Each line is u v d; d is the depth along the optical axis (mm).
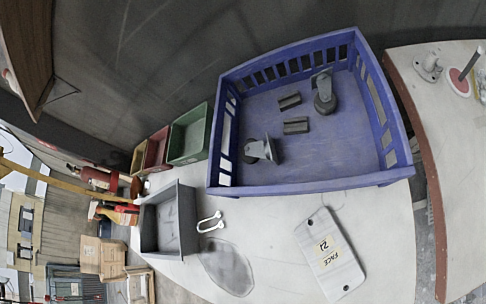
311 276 224
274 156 303
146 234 465
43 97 210
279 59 298
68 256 1903
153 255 364
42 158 1117
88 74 304
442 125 137
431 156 150
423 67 170
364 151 232
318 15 247
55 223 1800
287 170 307
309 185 182
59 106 369
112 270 1770
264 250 287
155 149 653
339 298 174
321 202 258
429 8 111
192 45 322
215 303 298
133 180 661
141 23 239
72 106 402
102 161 732
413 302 97
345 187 161
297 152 307
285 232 277
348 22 243
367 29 241
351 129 256
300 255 248
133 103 484
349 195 233
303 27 280
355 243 202
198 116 503
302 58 359
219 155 312
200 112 484
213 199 395
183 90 463
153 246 471
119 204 495
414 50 192
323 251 218
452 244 80
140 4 201
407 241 145
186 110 562
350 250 194
